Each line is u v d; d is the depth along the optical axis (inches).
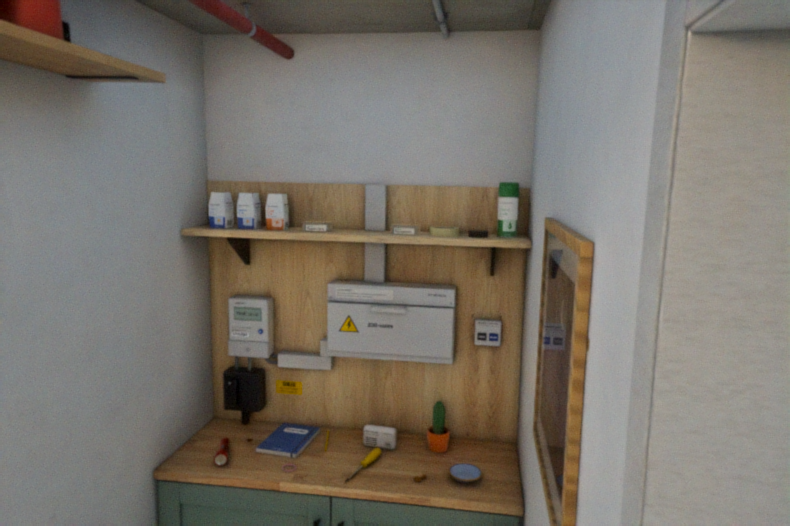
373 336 78.04
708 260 18.20
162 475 72.11
